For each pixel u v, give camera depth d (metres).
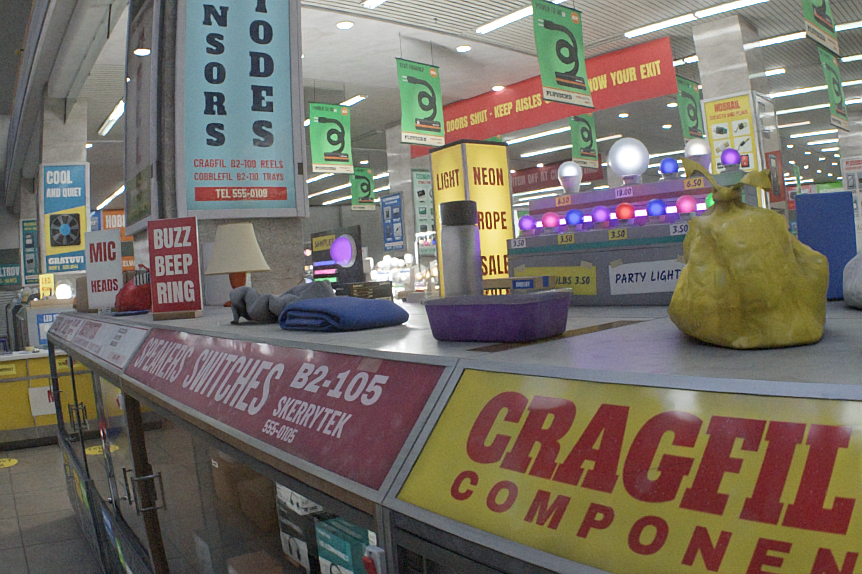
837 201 0.955
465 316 0.855
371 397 0.782
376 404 0.766
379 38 8.646
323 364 0.915
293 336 1.116
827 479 0.353
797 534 0.345
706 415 0.457
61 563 2.940
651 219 1.229
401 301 2.116
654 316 1.008
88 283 3.020
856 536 0.312
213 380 1.163
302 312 1.225
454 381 0.693
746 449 0.414
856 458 0.345
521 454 0.565
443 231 1.102
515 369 0.640
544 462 0.541
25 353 5.525
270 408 0.940
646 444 0.480
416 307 1.731
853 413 0.366
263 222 3.455
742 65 7.831
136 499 1.619
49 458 5.083
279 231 3.514
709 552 0.383
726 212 0.676
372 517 0.662
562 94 6.647
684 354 0.607
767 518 0.368
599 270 1.319
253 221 3.418
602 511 0.468
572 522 0.480
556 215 1.444
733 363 0.528
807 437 0.383
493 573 0.517
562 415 0.562
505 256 1.685
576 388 0.571
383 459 0.690
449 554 0.563
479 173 1.643
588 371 0.571
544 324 0.819
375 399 0.774
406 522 0.613
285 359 1.009
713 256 0.629
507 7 7.826
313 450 0.793
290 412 0.892
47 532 3.364
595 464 0.502
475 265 1.093
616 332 0.840
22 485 4.254
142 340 1.717
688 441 0.454
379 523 0.649
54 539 3.266
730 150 1.161
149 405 1.408
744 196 1.128
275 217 3.451
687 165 0.699
